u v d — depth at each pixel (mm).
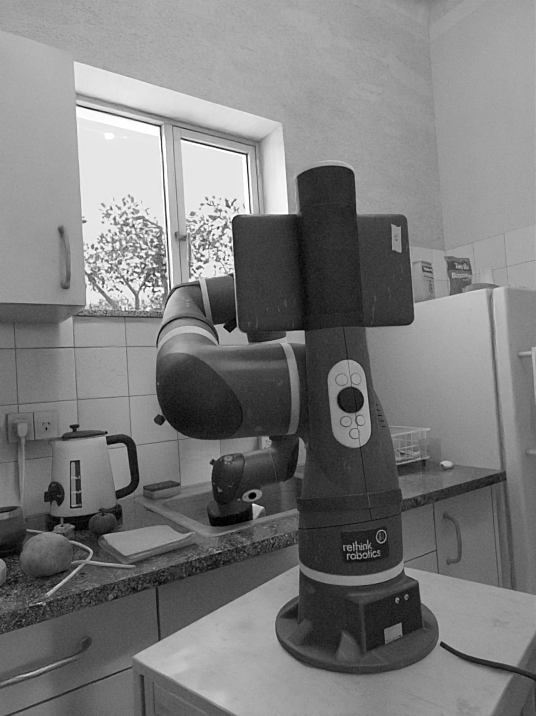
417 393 1776
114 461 1427
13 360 1296
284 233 660
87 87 1560
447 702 481
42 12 1391
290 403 653
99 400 1413
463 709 470
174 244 1749
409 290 691
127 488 1239
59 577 848
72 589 793
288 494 1585
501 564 1530
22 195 1056
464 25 2242
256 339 1051
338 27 2055
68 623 807
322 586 589
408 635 584
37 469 1312
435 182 2362
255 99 1791
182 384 637
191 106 1703
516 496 1481
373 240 681
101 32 1484
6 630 723
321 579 590
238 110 1747
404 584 592
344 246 617
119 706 845
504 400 1502
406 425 1824
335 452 599
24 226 1054
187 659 585
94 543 1025
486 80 2163
